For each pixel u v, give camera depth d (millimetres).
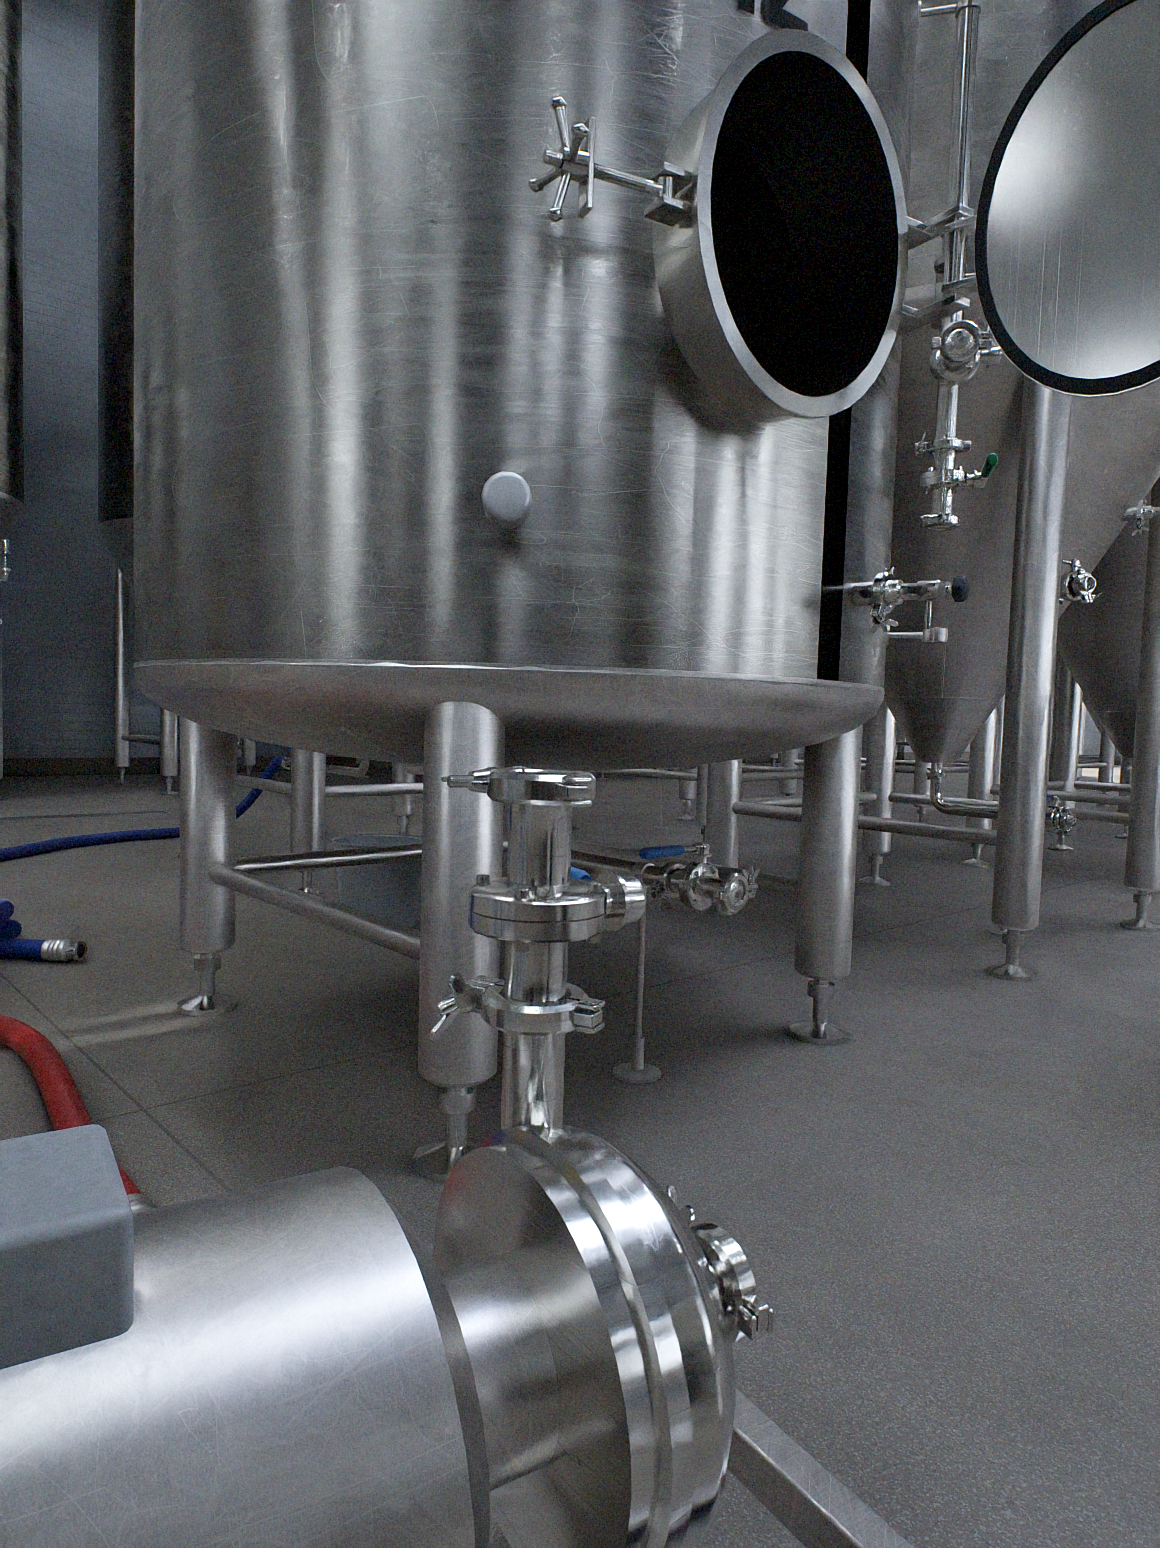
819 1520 597
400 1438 366
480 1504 382
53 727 8120
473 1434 390
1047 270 1213
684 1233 483
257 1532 333
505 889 555
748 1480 651
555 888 557
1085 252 1181
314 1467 349
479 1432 398
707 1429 437
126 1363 349
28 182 7706
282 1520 338
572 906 543
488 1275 492
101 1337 353
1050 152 1206
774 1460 635
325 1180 463
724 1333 468
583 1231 458
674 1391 425
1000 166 1249
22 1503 310
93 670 8298
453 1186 565
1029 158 1224
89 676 8280
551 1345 466
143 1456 330
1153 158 1127
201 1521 327
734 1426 665
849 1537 577
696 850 1634
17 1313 337
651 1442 422
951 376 1635
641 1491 419
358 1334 382
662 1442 422
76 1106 1445
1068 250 1195
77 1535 311
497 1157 518
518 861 562
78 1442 326
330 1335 379
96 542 8240
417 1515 360
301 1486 345
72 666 8185
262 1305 380
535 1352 463
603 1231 459
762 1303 543
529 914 538
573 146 1090
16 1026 1787
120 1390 341
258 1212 428
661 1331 433
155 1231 411
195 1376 352
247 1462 341
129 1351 352
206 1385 351
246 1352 364
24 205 7700
